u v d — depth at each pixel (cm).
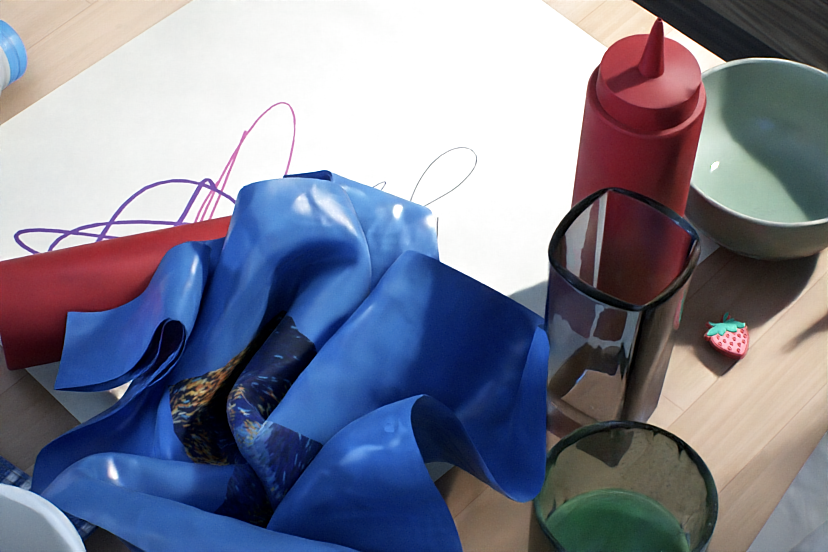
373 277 106.4
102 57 120.9
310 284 101.8
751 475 105.6
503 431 102.6
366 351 98.2
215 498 98.8
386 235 106.6
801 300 112.2
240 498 99.4
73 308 104.4
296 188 100.7
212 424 103.3
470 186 116.0
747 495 104.9
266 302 102.0
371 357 98.4
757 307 111.8
